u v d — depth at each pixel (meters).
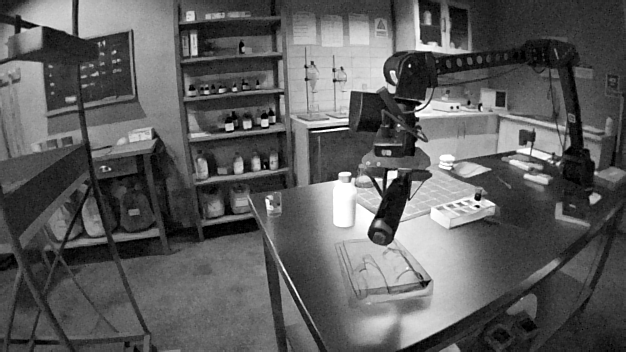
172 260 2.113
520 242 0.641
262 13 2.318
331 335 0.447
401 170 0.489
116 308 1.555
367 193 1.005
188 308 1.626
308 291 0.558
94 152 1.917
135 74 2.117
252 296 1.752
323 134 2.168
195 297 1.727
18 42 0.385
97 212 1.977
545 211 0.777
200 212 2.551
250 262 2.106
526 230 0.690
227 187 2.656
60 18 1.722
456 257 0.623
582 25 1.949
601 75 1.906
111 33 1.924
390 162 0.493
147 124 2.267
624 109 1.731
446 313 0.465
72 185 0.763
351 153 2.288
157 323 1.481
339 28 2.572
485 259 0.600
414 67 0.462
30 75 1.751
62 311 1.433
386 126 0.421
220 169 2.427
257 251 2.245
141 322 1.152
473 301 0.481
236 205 2.449
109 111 2.120
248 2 2.251
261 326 1.510
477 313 0.459
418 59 0.458
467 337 1.064
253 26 2.329
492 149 2.923
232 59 2.231
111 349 1.238
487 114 2.701
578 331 1.088
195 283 1.862
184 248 2.282
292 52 2.504
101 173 1.837
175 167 2.448
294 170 2.574
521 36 2.739
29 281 0.430
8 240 0.403
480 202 0.810
